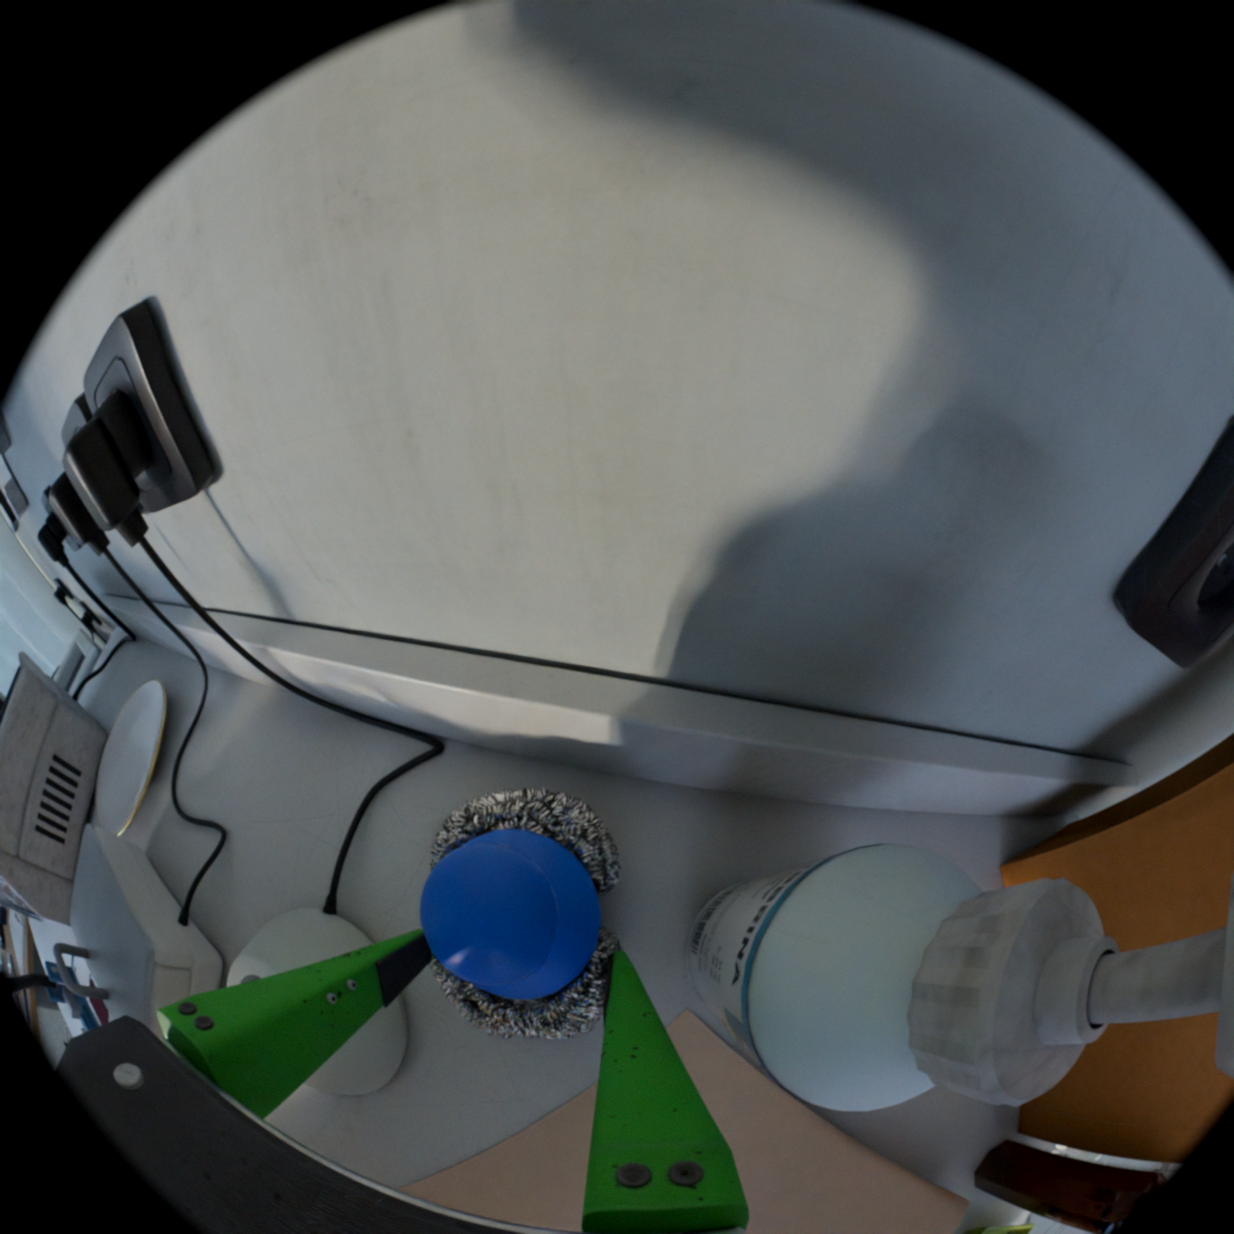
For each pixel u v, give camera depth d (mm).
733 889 135
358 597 128
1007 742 144
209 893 116
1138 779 157
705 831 175
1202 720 82
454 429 70
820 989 51
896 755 134
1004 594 81
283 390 54
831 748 134
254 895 126
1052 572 69
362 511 92
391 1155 69
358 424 67
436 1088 99
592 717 136
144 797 128
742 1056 120
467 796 174
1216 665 54
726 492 79
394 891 146
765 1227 53
